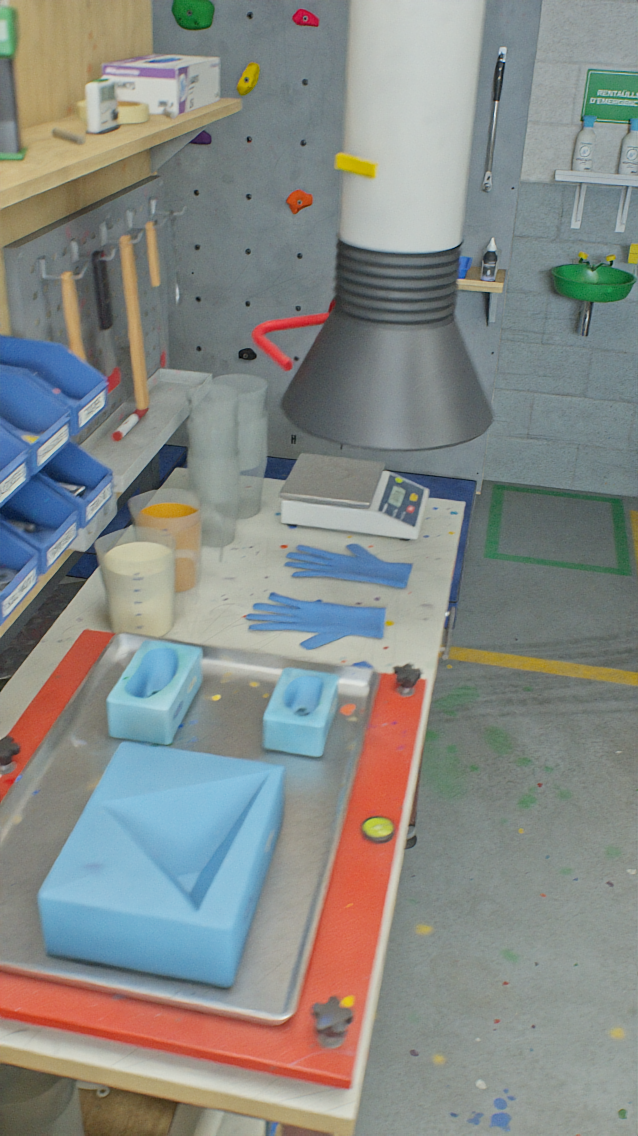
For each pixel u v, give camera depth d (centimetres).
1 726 148.9
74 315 153.1
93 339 174.0
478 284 362.8
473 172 372.1
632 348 407.3
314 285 402.6
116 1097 169.5
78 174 124.5
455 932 234.4
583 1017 216.3
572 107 371.4
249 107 376.3
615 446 427.4
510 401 427.0
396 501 206.3
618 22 356.0
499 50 351.8
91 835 111.5
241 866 108.6
